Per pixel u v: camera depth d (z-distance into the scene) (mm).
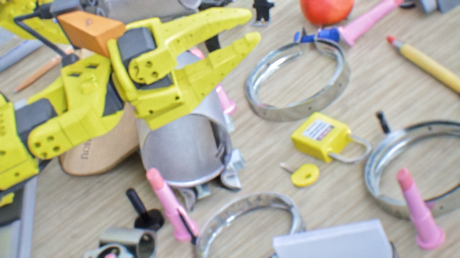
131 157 1355
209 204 1245
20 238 1293
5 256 1240
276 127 1294
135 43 904
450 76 1223
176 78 932
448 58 1266
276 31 1424
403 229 1113
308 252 1072
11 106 937
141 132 1212
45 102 929
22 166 911
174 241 1224
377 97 1265
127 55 897
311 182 1206
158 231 1245
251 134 1302
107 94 913
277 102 1325
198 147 1267
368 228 1046
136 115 912
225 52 926
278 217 1190
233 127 1300
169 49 891
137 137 1337
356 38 1338
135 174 1330
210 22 900
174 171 1240
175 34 899
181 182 1227
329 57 1347
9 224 1277
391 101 1251
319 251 1068
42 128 904
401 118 1226
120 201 1305
